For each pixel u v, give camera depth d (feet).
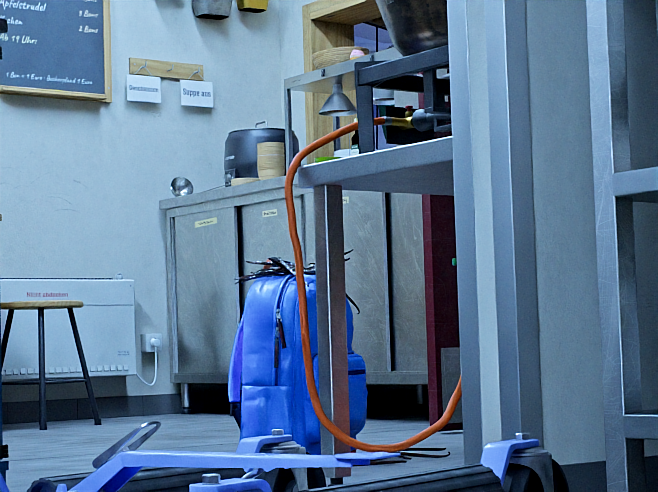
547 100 7.026
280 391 10.722
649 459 7.242
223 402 20.508
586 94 7.193
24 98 19.045
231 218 18.800
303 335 8.599
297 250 8.672
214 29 20.907
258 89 21.291
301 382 10.751
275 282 10.960
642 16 7.488
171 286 19.961
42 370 16.957
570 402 6.967
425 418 16.762
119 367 19.193
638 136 7.401
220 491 4.330
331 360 8.575
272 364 10.772
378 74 8.636
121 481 5.196
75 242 19.333
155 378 19.651
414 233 15.981
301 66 21.126
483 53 7.010
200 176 20.581
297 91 21.196
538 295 6.892
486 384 6.954
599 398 7.088
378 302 16.325
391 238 16.301
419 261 15.904
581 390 7.018
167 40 20.421
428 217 13.969
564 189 7.050
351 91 21.155
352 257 16.724
